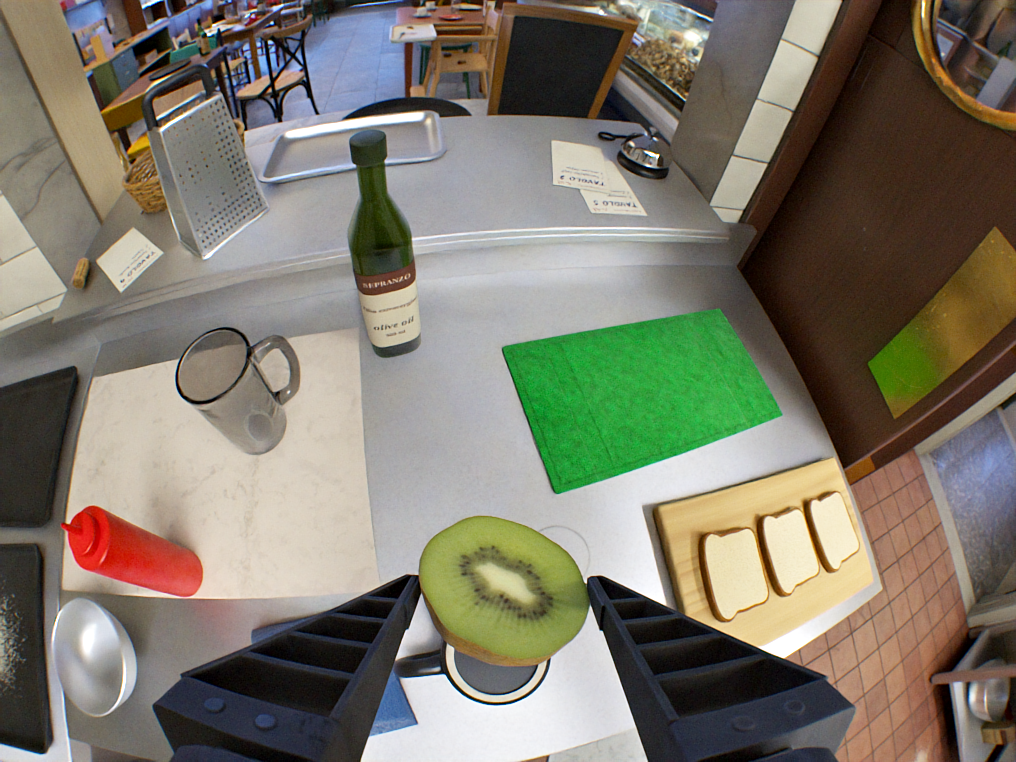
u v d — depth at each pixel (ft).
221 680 0.222
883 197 1.270
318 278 1.729
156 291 1.315
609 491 1.499
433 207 1.626
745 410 1.719
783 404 1.778
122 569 0.759
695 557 1.338
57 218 1.141
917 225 1.132
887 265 1.346
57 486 1.163
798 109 1.398
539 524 1.418
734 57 1.395
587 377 1.715
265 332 1.688
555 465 1.516
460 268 1.896
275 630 1.058
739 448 1.637
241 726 0.167
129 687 0.779
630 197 1.807
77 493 1.173
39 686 0.674
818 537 1.356
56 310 1.289
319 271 1.697
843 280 1.629
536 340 1.780
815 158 1.599
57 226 1.152
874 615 3.913
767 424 1.712
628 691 0.288
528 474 1.504
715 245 2.064
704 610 1.243
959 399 2.759
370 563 1.283
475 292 1.899
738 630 1.207
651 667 0.301
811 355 1.928
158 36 9.335
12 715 0.578
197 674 0.204
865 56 1.051
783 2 0.988
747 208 1.961
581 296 1.952
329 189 1.657
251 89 6.475
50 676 0.751
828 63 1.136
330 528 1.322
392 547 1.325
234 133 1.204
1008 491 5.122
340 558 1.277
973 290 0.925
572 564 0.489
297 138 1.882
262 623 1.125
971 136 0.736
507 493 1.462
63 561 1.014
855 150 1.337
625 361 1.775
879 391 1.493
